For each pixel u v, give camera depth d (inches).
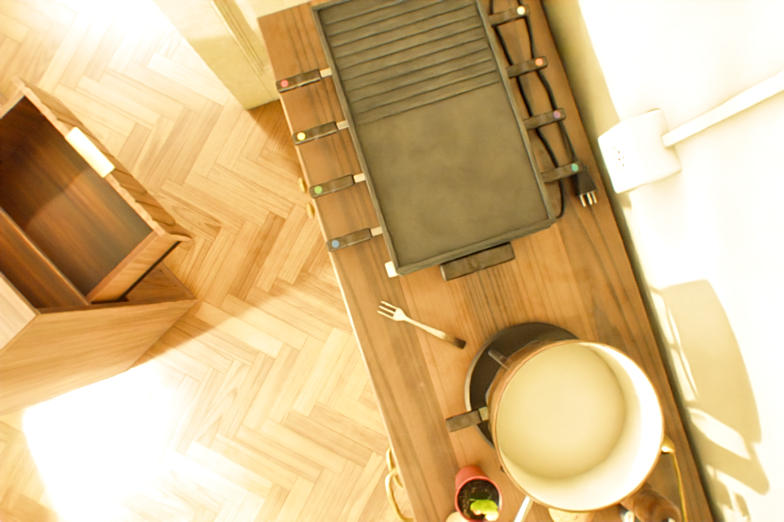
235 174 66.81
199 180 66.77
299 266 66.41
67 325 41.04
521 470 26.94
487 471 32.13
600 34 29.00
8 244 42.71
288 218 66.63
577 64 32.79
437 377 32.33
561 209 32.72
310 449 65.60
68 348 44.99
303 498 65.38
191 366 65.93
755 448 26.68
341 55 28.74
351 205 32.70
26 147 48.75
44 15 67.51
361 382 65.91
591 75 31.49
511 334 32.12
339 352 66.04
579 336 32.44
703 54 21.60
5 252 42.69
